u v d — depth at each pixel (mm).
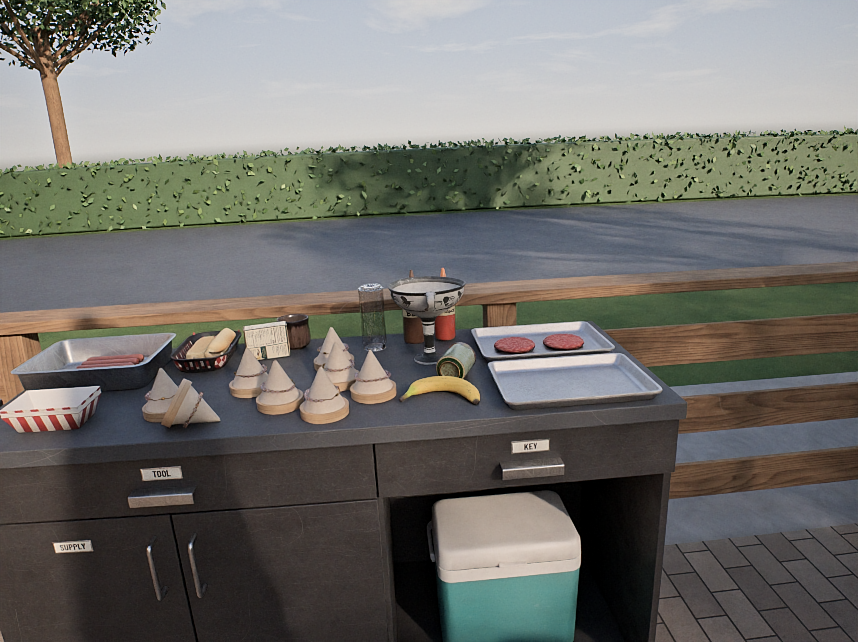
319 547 1296
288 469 1238
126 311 1775
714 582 1990
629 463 1298
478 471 1274
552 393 1314
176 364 1518
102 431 1225
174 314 1739
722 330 2016
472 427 1216
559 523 1599
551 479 1294
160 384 1268
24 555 1247
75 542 1245
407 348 1642
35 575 1263
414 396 1333
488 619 1571
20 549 1243
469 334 1736
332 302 1770
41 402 1300
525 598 1560
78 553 1255
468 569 1519
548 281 1904
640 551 1493
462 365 1364
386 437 1208
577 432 1267
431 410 1261
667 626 1821
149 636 1328
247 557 1289
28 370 1455
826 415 2144
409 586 1880
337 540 1294
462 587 1533
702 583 1989
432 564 1975
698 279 1848
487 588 1540
